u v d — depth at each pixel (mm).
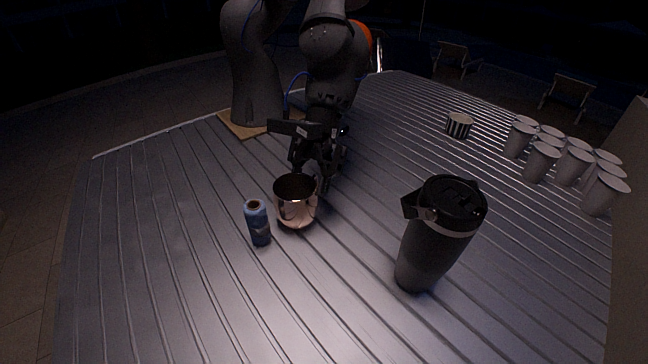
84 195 571
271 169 667
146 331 318
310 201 449
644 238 385
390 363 296
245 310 363
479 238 469
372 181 627
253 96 797
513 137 690
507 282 381
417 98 1129
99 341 292
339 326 345
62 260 400
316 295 400
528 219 503
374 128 860
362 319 353
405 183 622
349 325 346
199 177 639
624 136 826
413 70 2037
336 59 401
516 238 461
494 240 462
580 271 376
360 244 473
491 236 471
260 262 440
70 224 482
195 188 603
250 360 301
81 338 290
